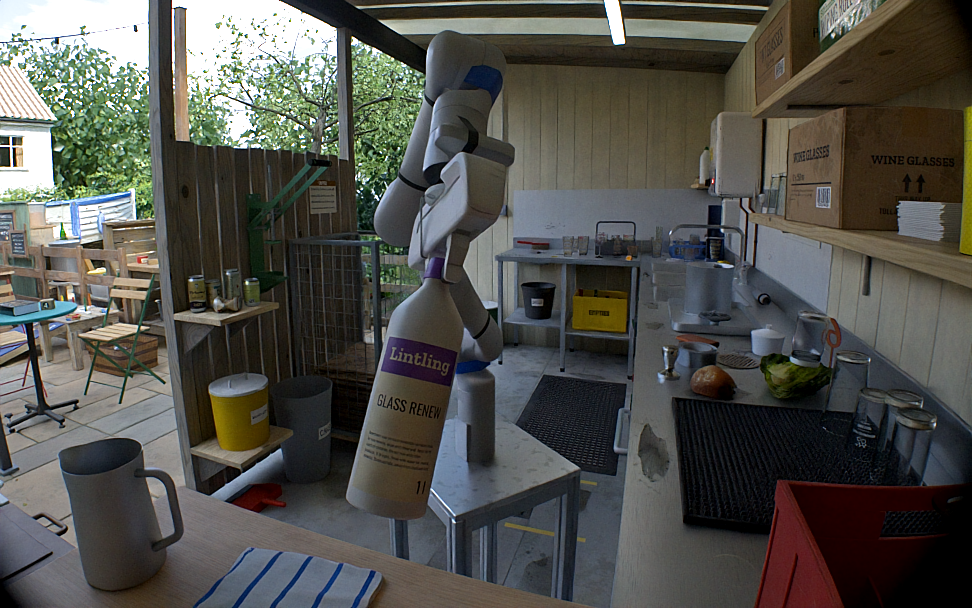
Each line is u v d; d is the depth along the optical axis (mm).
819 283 1545
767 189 2121
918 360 902
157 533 590
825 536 394
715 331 1631
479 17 3045
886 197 745
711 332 1636
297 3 2550
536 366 3935
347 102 3023
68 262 5014
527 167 4284
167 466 2423
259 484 2267
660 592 553
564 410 3109
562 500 1126
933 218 586
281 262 2529
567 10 2820
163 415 3025
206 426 2091
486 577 1461
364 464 448
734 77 3219
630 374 3615
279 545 648
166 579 566
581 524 2004
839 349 1313
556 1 2873
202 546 635
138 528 556
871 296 1156
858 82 906
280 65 8205
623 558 618
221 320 1833
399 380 461
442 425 477
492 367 3922
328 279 2915
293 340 2638
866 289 1170
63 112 18670
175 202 1913
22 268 4789
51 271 4554
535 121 4209
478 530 1984
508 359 4109
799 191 986
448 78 609
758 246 2469
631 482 796
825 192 837
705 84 3695
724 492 734
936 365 828
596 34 3424
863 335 1190
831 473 758
